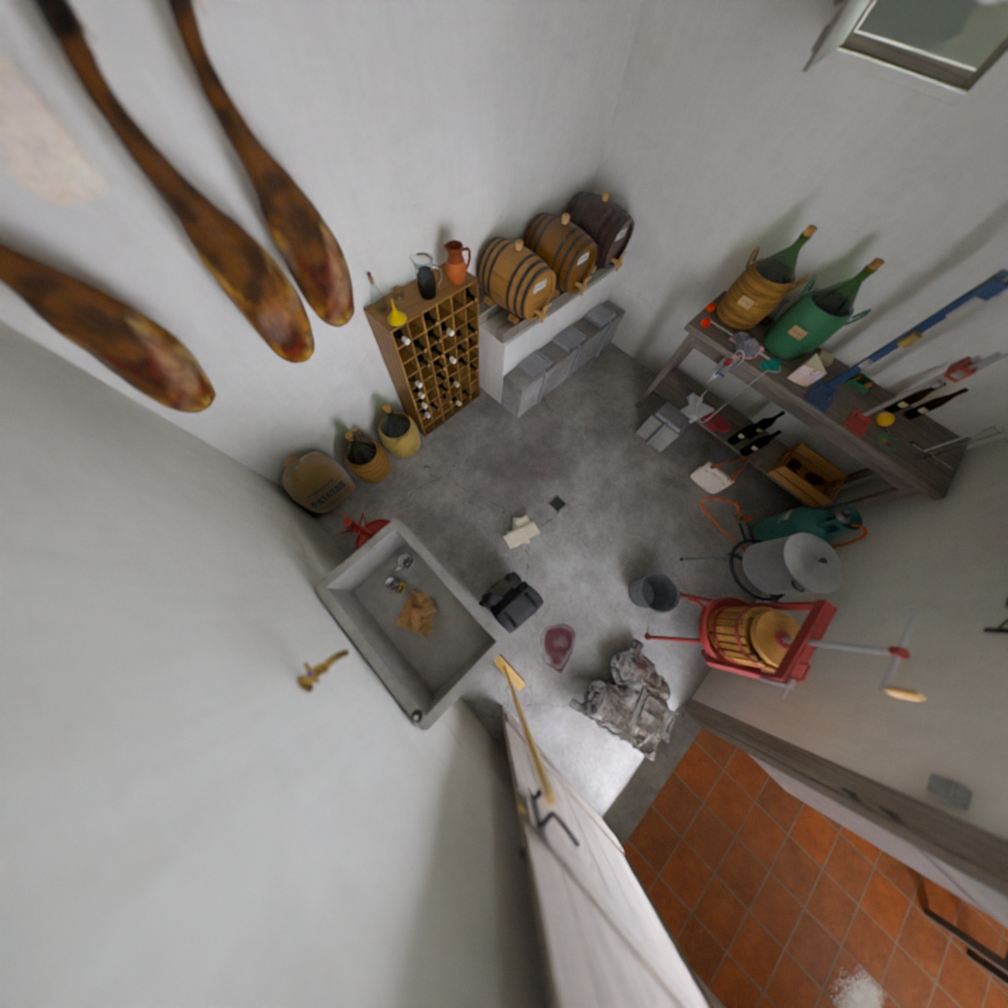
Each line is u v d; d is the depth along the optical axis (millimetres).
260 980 322
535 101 1400
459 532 2190
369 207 1249
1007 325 1276
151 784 374
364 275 1442
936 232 1258
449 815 845
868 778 960
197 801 401
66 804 304
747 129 1446
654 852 1590
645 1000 606
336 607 1204
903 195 1257
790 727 1281
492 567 2110
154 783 378
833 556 1465
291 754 582
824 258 1550
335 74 914
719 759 1746
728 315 1776
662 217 1941
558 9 1190
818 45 944
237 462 1635
